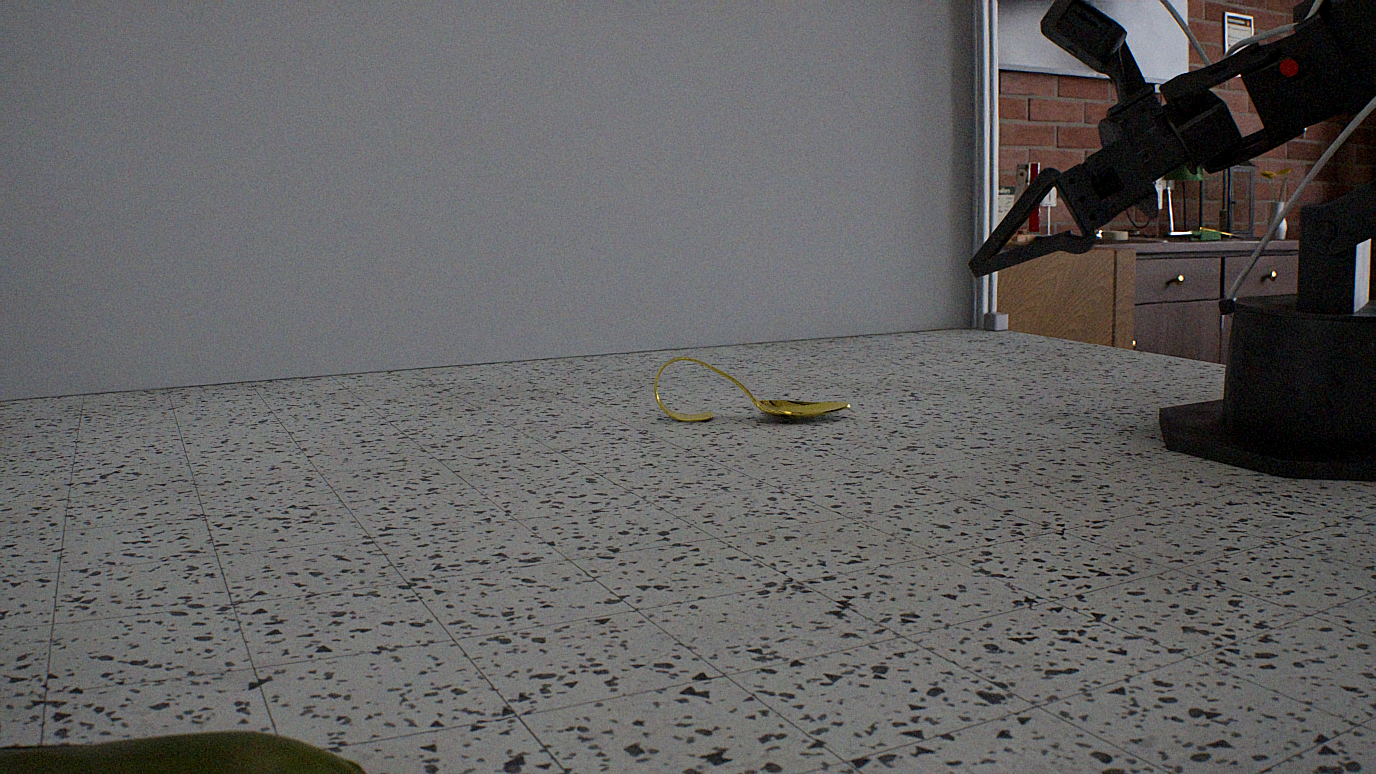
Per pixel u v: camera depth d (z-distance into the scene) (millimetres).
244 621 411
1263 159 4274
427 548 502
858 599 434
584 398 864
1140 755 301
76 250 880
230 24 910
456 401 857
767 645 391
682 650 388
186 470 643
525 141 1031
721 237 1125
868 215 1194
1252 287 3682
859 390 884
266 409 830
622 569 474
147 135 893
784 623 411
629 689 357
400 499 583
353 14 952
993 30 1211
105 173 883
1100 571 456
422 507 568
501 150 1023
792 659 379
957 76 1222
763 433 734
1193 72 687
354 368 991
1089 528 515
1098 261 1449
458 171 1009
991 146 1230
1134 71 688
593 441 717
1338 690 330
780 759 310
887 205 1202
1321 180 4451
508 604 433
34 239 865
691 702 347
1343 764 284
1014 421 759
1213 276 3589
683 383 926
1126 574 451
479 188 1018
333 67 951
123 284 900
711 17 1092
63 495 583
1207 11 4054
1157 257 3493
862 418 777
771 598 437
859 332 1206
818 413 761
